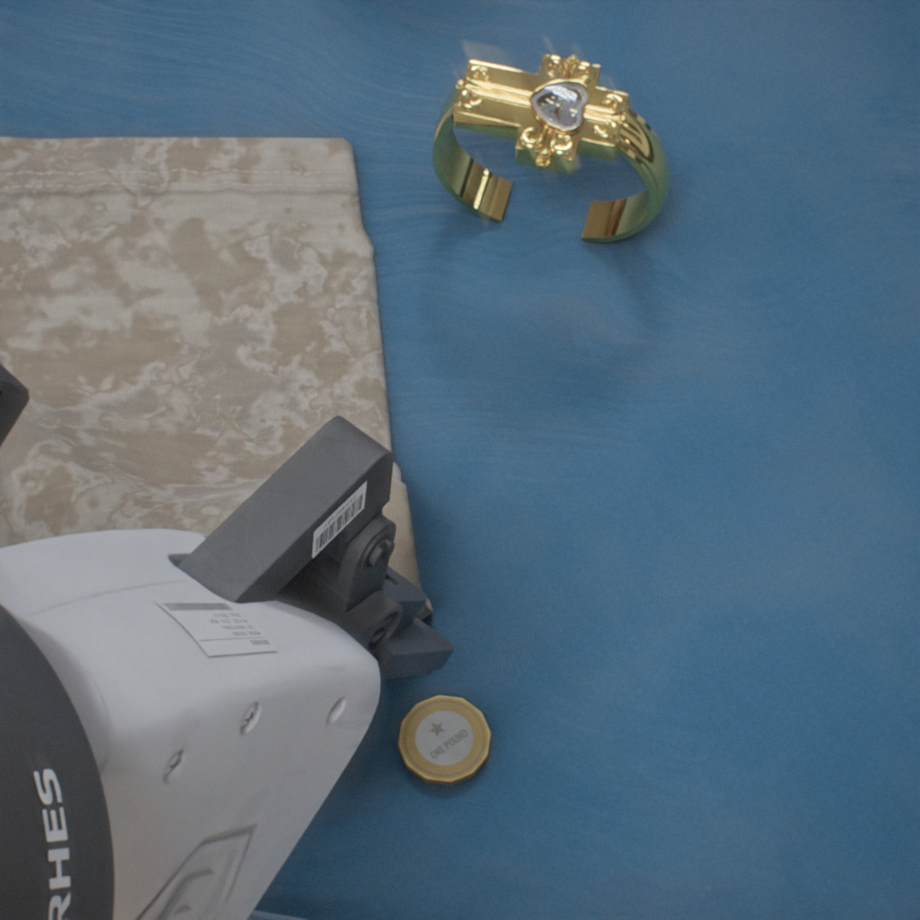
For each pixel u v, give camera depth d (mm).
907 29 718
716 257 681
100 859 327
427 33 716
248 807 408
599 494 646
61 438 623
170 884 395
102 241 677
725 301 674
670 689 621
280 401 653
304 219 680
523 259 680
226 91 707
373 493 437
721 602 632
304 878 597
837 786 609
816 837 603
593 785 609
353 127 701
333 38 715
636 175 693
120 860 371
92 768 330
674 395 660
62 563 383
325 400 653
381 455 429
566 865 599
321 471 426
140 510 601
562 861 600
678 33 717
